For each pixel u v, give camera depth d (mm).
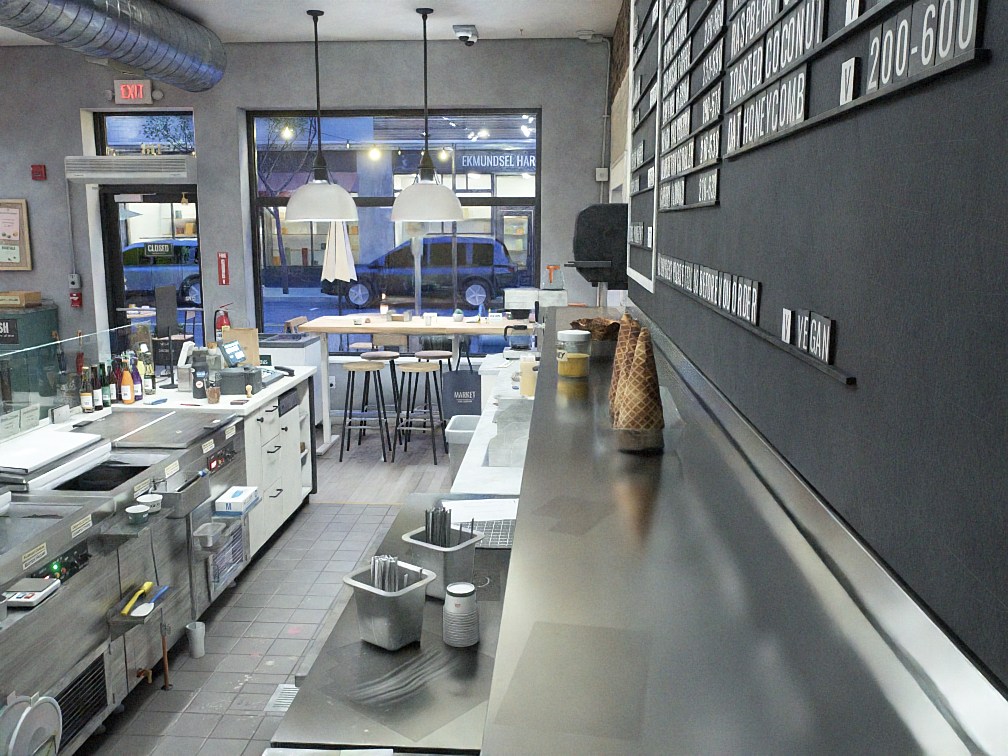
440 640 2011
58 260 8251
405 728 1660
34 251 8253
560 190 7838
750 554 855
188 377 4976
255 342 5763
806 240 948
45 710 2535
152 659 3537
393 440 7723
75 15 5006
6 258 8250
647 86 2649
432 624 2092
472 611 1978
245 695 3544
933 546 620
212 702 3492
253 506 4275
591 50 7626
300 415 5783
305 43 7777
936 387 618
